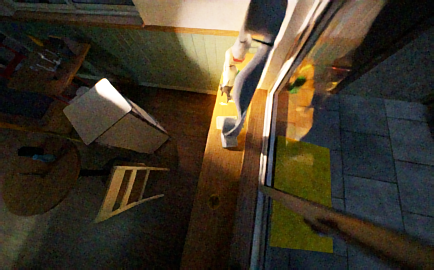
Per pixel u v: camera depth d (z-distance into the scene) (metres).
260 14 0.321
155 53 1.412
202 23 1.026
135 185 1.233
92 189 1.706
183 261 0.754
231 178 0.861
